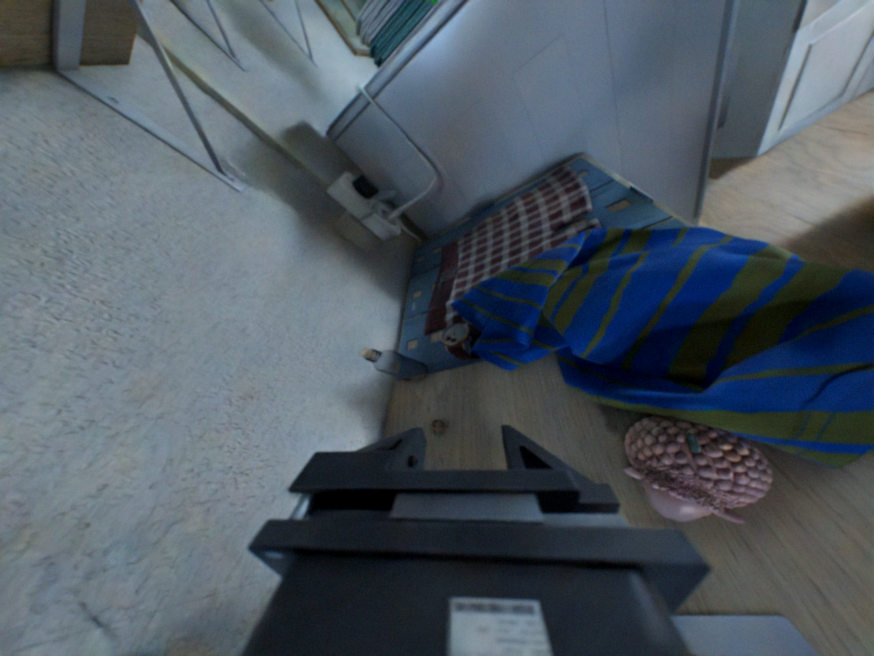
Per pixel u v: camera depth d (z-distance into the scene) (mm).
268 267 315
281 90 498
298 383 284
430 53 372
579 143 473
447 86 404
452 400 300
